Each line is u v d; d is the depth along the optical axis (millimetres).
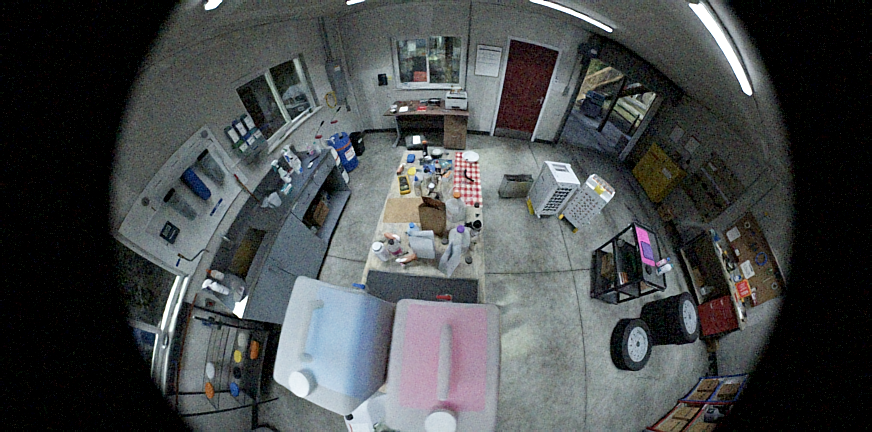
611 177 3113
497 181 2768
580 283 1762
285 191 1285
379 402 861
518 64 2365
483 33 2000
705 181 1382
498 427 862
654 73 1426
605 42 1427
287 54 1127
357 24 1773
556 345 1352
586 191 1782
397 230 1164
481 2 1578
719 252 893
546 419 854
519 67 2406
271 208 1216
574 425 737
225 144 772
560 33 1757
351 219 2234
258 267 865
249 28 505
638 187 3013
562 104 2824
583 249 2049
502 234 2186
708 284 1082
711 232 1143
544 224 2293
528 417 900
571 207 2075
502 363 1288
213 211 715
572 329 1437
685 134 1736
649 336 1027
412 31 1995
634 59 1427
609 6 556
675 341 711
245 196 1091
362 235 2097
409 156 1602
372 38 2024
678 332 706
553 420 831
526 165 3074
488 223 2281
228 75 563
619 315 1441
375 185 2635
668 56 688
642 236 1234
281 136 1526
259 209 1199
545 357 1287
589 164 3318
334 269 1789
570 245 2091
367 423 664
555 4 976
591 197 1750
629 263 1406
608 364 1100
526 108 3053
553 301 1656
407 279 963
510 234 2188
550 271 1879
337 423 742
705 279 1181
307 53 1418
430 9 1700
